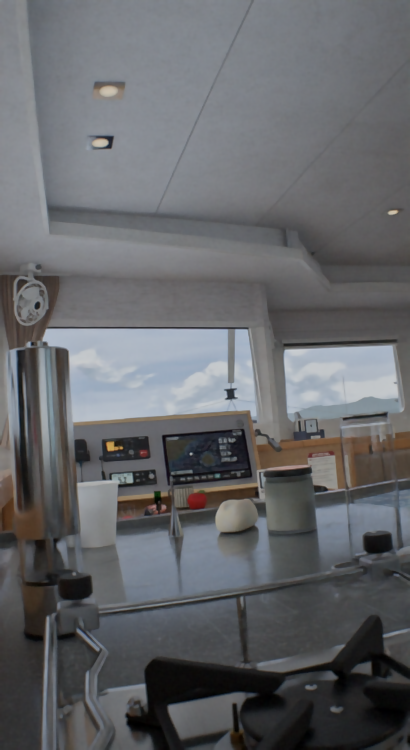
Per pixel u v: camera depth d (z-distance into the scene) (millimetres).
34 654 384
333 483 2833
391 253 3336
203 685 246
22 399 440
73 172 1901
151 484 2450
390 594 464
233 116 1676
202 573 611
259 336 3063
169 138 1764
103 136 1686
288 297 3500
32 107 1280
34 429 436
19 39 1037
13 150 1475
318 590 503
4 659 375
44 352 447
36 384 441
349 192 2368
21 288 2357
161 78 1436
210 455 2555
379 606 436
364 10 1233
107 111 1558
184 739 244
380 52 1406
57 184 1972
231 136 1799
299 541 743
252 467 2591
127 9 1156
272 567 611
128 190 2113
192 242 2428
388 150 1997
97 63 1333
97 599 530
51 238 2164
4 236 2087
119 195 2147
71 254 2373
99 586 581
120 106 1543
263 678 232
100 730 168
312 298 3578
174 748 212
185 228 2483
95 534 813
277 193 2312
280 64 1431
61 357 457
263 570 601
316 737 193
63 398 453
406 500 1008
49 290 2587
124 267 2624
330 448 2858
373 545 348
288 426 3798
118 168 1923
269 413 3010
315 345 3911
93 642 253
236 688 238
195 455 2539
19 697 311
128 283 2802
